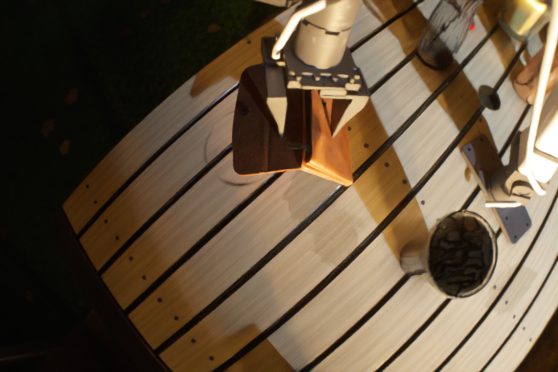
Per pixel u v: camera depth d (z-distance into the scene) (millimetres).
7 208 1346
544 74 172
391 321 426
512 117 490
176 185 498
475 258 289
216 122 519
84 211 498
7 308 1196
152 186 500
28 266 1252
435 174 475
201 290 456
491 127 488
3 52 1732
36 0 1876
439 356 403
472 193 466
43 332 1161
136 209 493
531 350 618
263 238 470
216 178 496
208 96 533
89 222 495
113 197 504
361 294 440
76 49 1575
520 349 383
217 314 445
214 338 436
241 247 468
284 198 481
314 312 438
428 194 468
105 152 1363
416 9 562
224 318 443
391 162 484
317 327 432
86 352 1125
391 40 542
